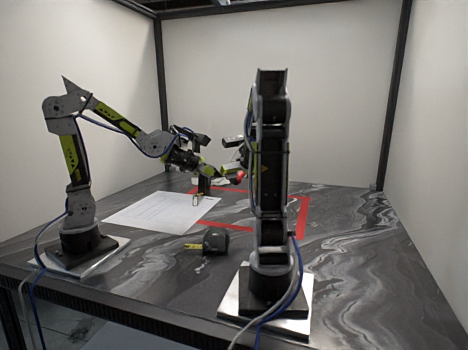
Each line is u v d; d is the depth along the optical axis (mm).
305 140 1349
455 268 556
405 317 534
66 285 631
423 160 787
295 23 1227
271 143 560
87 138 1079
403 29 1089
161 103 1520
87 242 732
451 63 659
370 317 534
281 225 555
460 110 594
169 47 1448
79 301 600
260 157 533
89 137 1088
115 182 1246
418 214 789
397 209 1006
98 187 1153
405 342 479
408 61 1032
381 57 1157
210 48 1379
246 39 1312
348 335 493
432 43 798
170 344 1141
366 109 1227
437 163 689
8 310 818
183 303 571
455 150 600
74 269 665
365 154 1277
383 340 483
